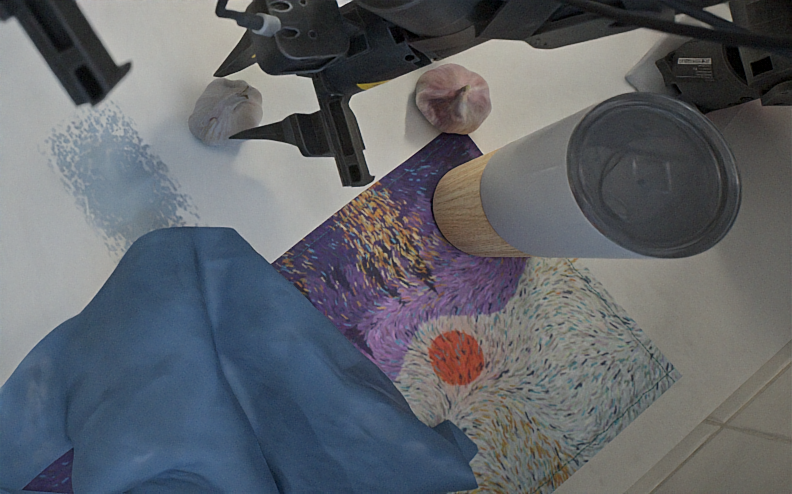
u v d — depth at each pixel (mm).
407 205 523
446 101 504
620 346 497
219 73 501
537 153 374
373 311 504
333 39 359
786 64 415
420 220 520
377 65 396
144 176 530
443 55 382
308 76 451
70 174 531
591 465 479
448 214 490
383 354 496
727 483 424
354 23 382
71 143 537
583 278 509
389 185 527
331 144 425
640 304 505
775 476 406
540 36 335
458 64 522
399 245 516
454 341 498
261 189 527
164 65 552
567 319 502
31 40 196
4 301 508
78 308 507
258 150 535
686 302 505
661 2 286
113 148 535
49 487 477
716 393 489
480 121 509
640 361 494
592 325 501
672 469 465
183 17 562
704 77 500
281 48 346
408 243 516
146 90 547
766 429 441
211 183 529
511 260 512
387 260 513
